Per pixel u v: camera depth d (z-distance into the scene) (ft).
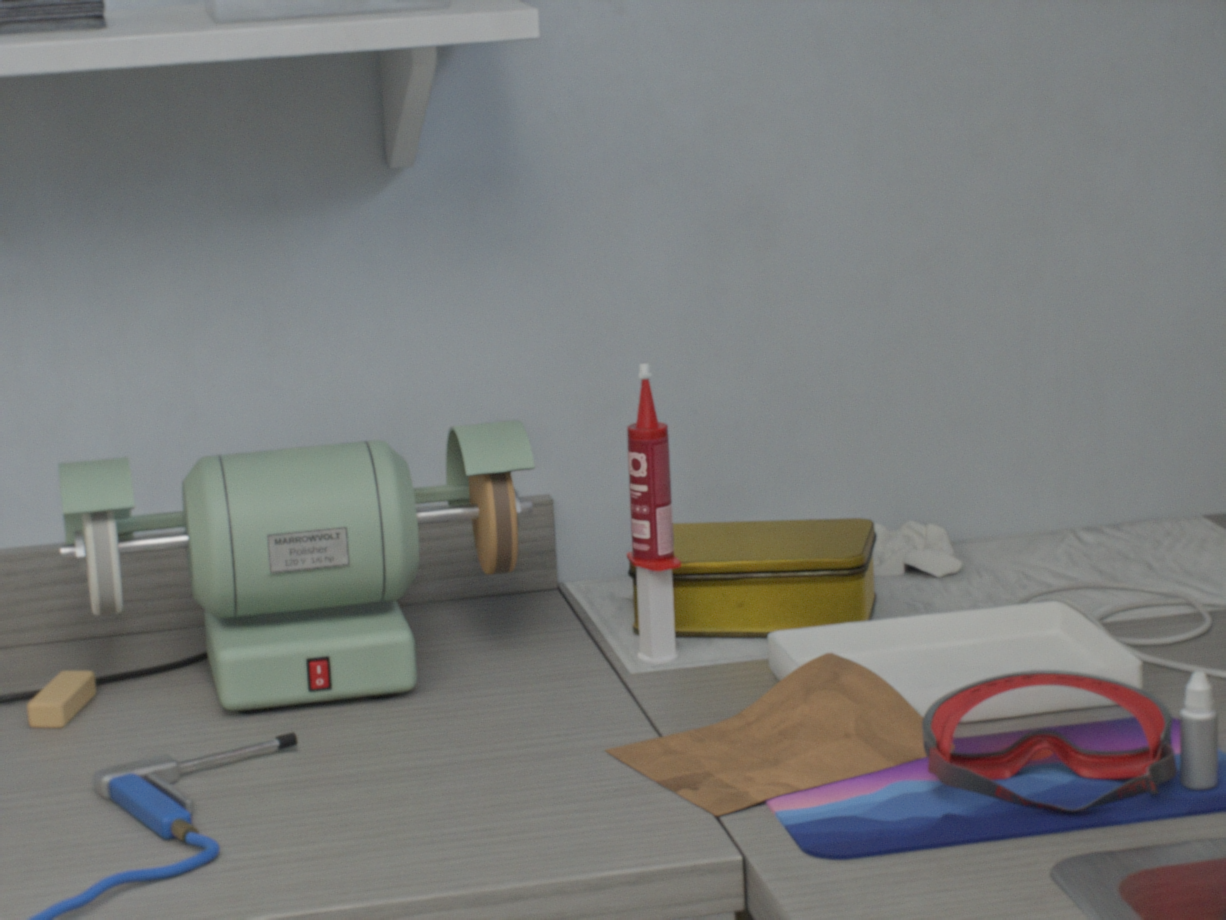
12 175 7.579
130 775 6.601
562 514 8.101
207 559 7.049
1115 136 8.179
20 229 7.615
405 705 7.170
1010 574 7.998
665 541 7.307
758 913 6.049
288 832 6.369
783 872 6.010
